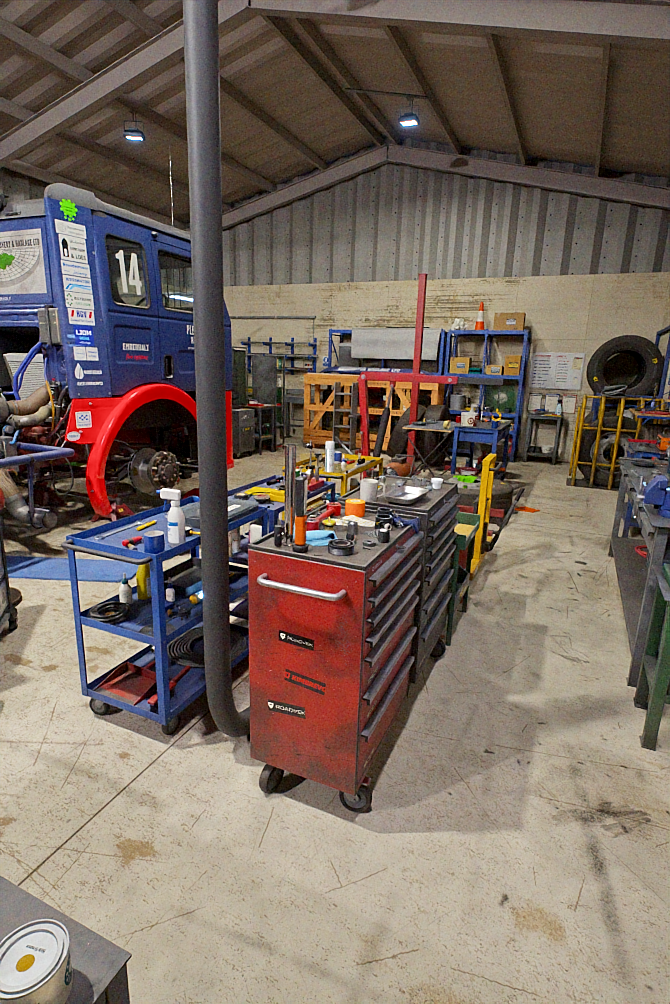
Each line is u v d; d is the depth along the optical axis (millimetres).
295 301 11363
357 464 4168
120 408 4494
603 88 5969
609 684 2861
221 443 1850
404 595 2096
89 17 6017
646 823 1984
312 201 10816
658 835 1934
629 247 8853
